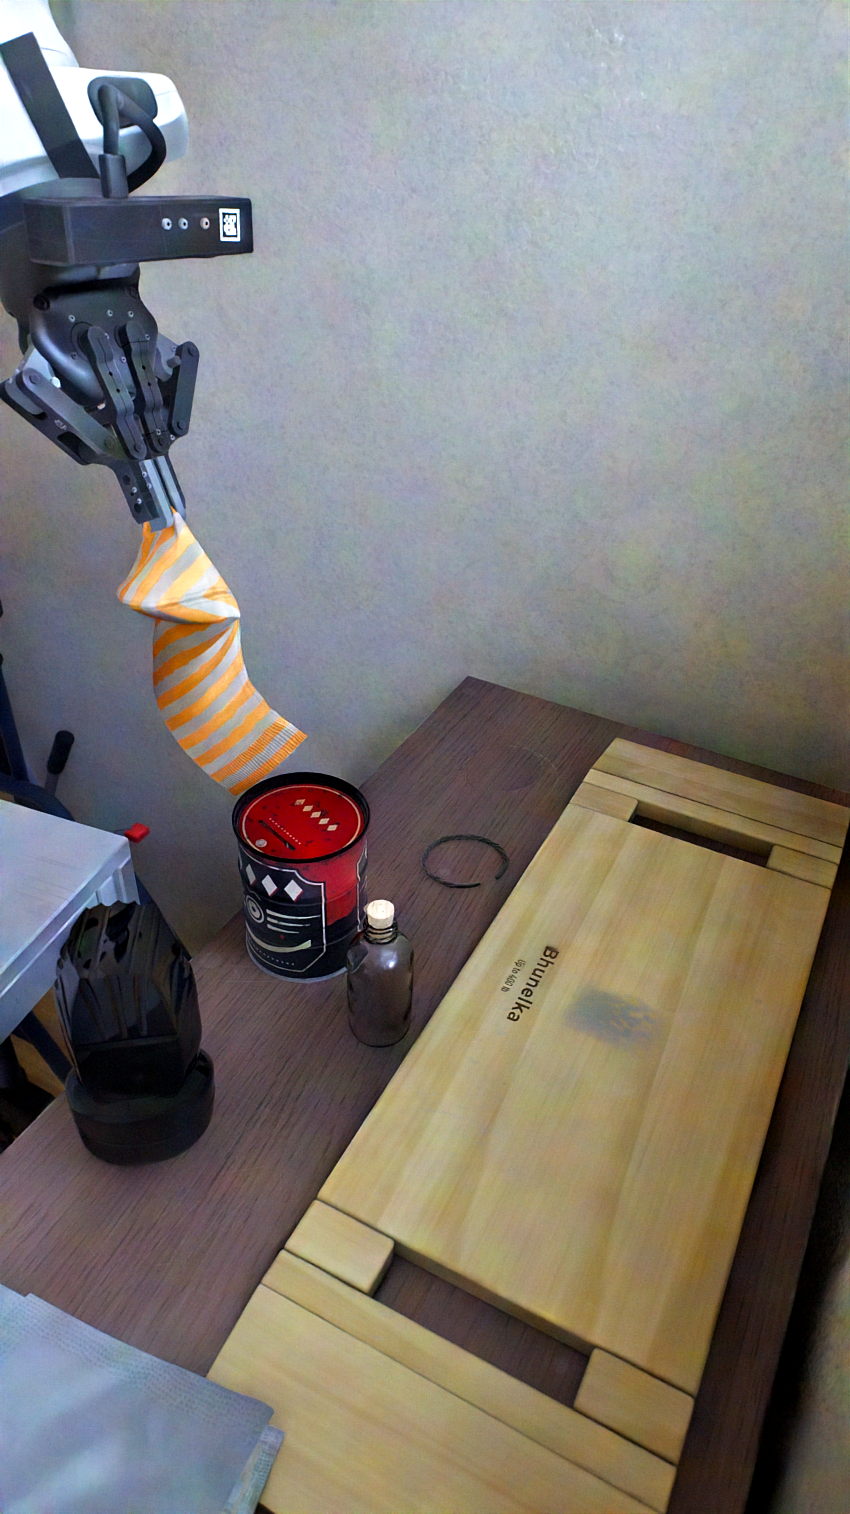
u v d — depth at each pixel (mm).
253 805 635
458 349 831
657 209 707
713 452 775
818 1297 529
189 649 614
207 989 645
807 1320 538
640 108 680
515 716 908
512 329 800
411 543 953
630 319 754
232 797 1286
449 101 735
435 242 794
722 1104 570
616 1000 628
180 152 553
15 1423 431
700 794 802
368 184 795
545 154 723
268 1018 628
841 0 602
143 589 567
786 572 797
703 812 780
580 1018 615
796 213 669
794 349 712
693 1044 603
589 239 739
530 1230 507
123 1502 409
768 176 666
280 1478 427
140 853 1458
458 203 770
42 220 451
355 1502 420
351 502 961
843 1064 616
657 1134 553
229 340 932
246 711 657
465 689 941
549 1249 500
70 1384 447
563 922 680
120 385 542
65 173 500
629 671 912
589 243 740
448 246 790
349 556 996
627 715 937
